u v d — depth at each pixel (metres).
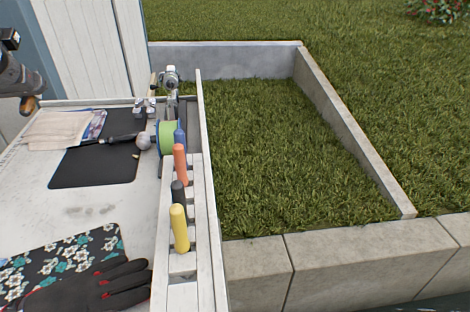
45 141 0.841
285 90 3.595
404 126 2.737
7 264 0.535
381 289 2.085
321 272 1.743
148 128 0.943
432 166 2.335
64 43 1.208
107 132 0.909
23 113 0.691
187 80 3.709
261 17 4.936
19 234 0.592
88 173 0.749
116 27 2.074
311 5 5.680
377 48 3.915
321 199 2.135
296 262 1.708
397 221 2.002
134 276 0.504
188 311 0.367
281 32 4.025
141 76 2.919
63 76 1.177
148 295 0.485
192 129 0.950
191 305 0.373
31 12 0.944
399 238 1.885
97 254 0.560
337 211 2.042
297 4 5.974
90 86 1.473
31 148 0.823
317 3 6.365
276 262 1.702
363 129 2.672
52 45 1.103
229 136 2.759
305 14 5.127
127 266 0.519
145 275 0.508
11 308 0.442
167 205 0.511
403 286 2.123
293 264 1.700
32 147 0.826
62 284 0.483
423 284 2.168
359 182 2.218
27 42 0.945
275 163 2.415
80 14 1.408
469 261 2.039
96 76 1.575
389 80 3.242
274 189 2.208
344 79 3.301
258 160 2.480
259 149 2.546
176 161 0.507
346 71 3.376
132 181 0.734
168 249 0.439
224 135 2.738
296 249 1.781
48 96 1.069
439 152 2.508
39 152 0.815
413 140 2.591
